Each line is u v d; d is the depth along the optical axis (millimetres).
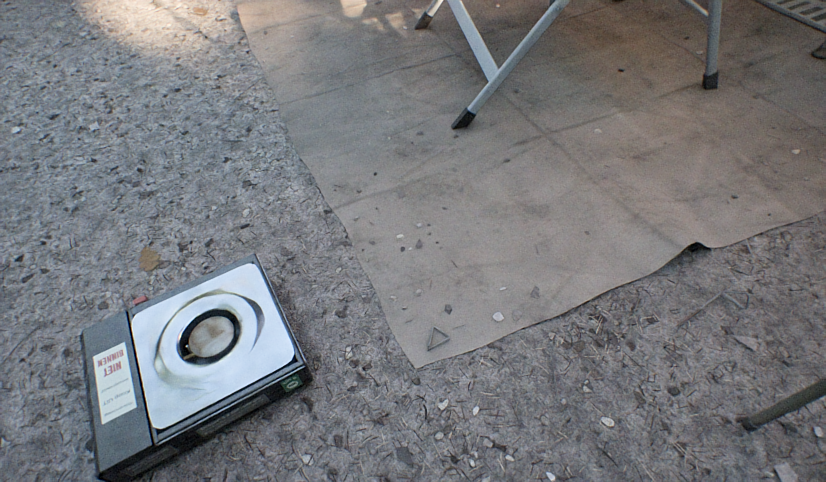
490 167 1121
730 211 994
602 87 1299
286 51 1521
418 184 1098
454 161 1139
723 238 950
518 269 929
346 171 1137
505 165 1122
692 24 1488
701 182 1051
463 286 911
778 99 1224
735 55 1366
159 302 823
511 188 1073
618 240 957
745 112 1199
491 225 1005
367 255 972
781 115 1183
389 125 1244
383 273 941
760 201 1006
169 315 802
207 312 844
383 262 959
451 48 1479
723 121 1182
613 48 1425
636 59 1382
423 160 1148
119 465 659
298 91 1372
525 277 915
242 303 802
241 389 748
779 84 1267
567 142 1163
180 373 726
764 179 1047
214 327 777
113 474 668
